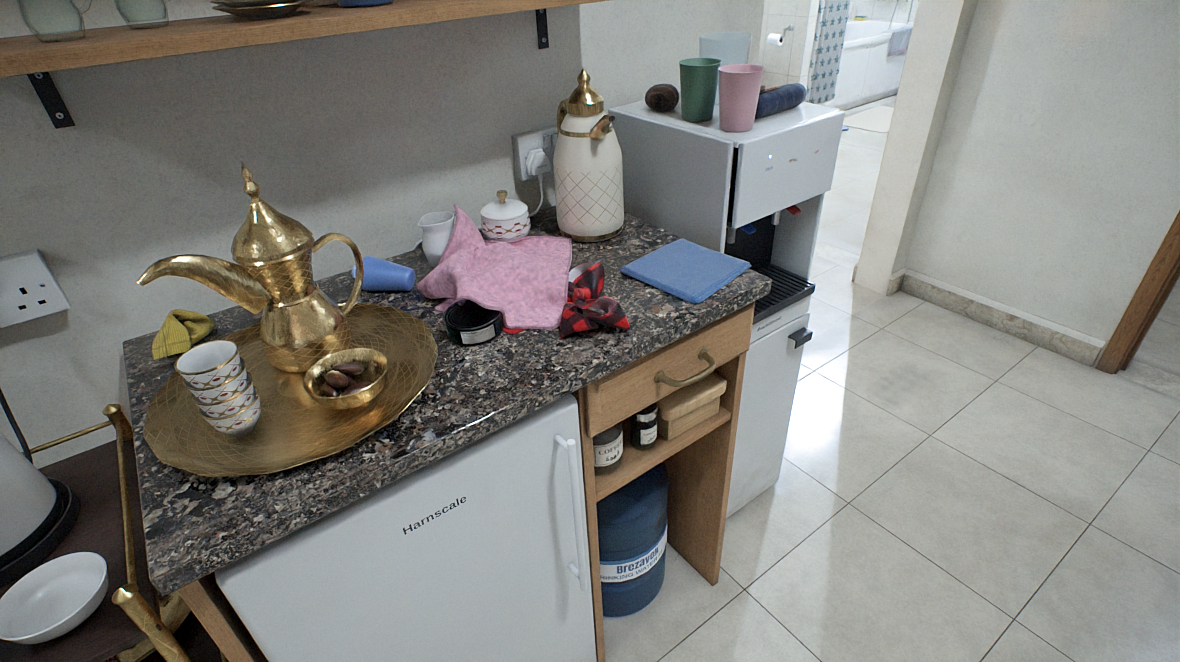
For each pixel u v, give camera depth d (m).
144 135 0.849
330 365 0.785
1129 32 1.738
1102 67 1.813
